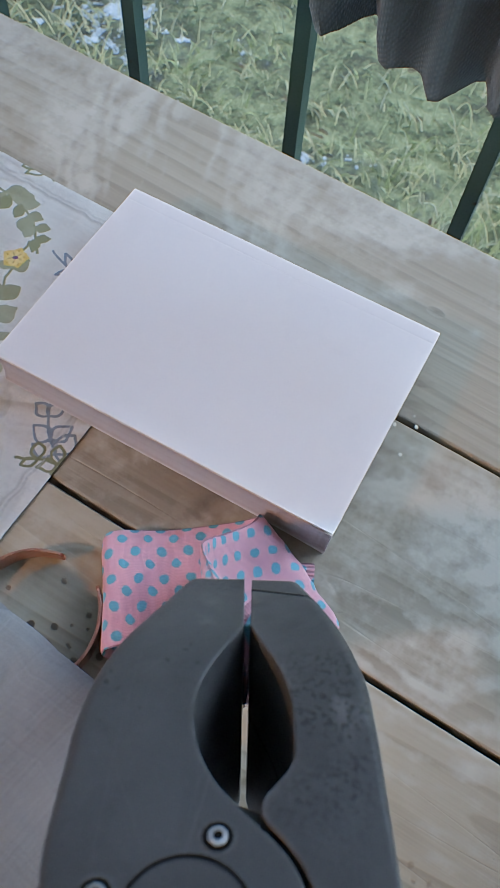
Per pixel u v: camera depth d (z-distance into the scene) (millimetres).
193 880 127
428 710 338
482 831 318
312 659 174
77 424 386
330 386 372
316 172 468
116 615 329
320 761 148
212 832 134
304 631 185
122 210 413
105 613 331
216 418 361
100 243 402
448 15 300
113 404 361
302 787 143
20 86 486
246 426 360
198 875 128
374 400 370
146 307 386
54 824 135
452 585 362
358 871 129
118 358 372
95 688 163
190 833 134
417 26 316
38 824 287
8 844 284
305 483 349
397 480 384
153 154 468
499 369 415
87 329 378
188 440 355
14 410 388
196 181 460
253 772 209
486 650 350
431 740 332
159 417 359
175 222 412
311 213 454
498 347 421
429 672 344
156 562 351
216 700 181
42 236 435
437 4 307
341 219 453
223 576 332
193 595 201
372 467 386
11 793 292
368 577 362
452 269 442
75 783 142
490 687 343
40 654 314
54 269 426
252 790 213
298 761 148
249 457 353
